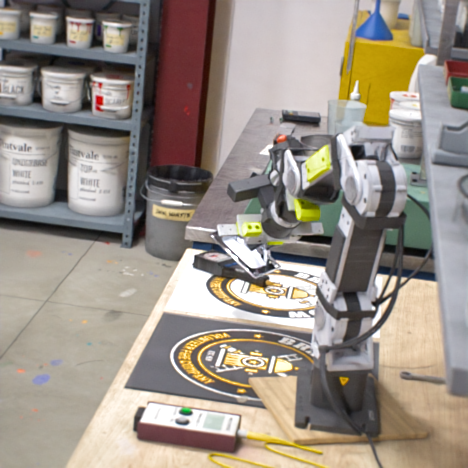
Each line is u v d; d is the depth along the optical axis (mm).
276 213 2108
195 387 1982
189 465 1731
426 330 2335
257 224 2150
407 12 5489
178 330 2209
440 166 1635
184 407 1832
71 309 4693
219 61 5658
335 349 1941
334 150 1842
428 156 1694
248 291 2438
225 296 2399
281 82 5650
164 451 1763
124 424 1832
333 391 1899
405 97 3896
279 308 2368
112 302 4808
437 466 1804
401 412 1945
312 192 2007
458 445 1878
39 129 5442
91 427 1812
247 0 5562
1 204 5568
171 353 2103
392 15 4868
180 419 1792
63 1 5645
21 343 4334
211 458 1749
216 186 3106
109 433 1799
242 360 2107
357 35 4583
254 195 2188
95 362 4242
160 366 2046
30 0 5687
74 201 5561
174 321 2248
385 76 4470
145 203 5818
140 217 5639
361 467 1777
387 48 4441
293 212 2078
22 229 5572
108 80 5280
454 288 1158
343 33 5551
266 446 1803
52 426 3752
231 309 2337
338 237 1846
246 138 3663
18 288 4851
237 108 5711
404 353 2213
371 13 4903
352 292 1903
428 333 2321
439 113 1996
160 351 2107
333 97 5640
